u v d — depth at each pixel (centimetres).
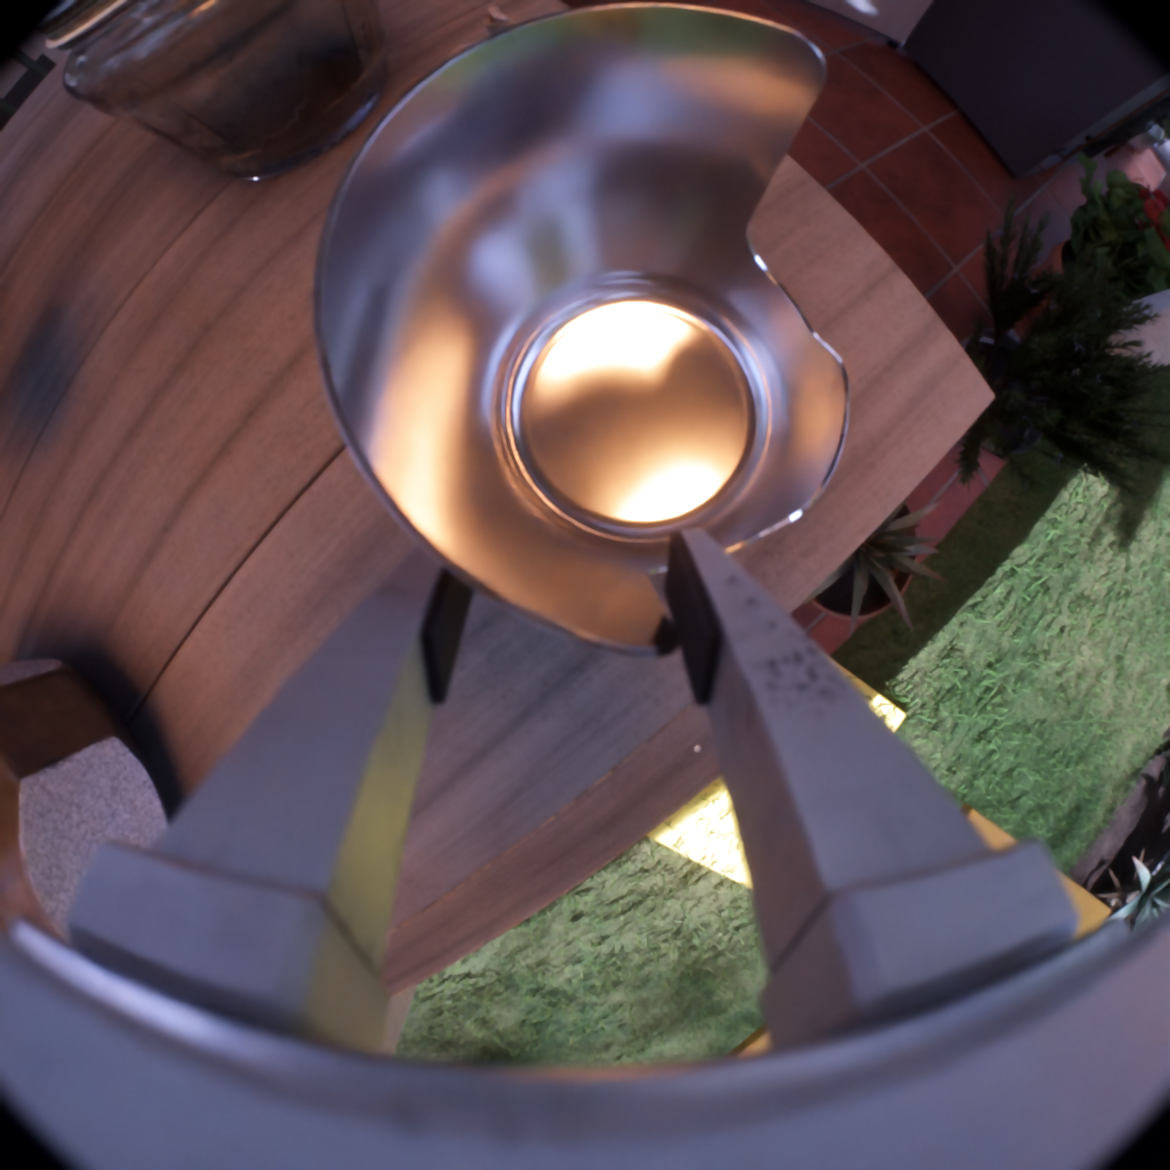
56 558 20.6
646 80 8.6
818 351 15.2
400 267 9.4
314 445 20.3
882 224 89.2
